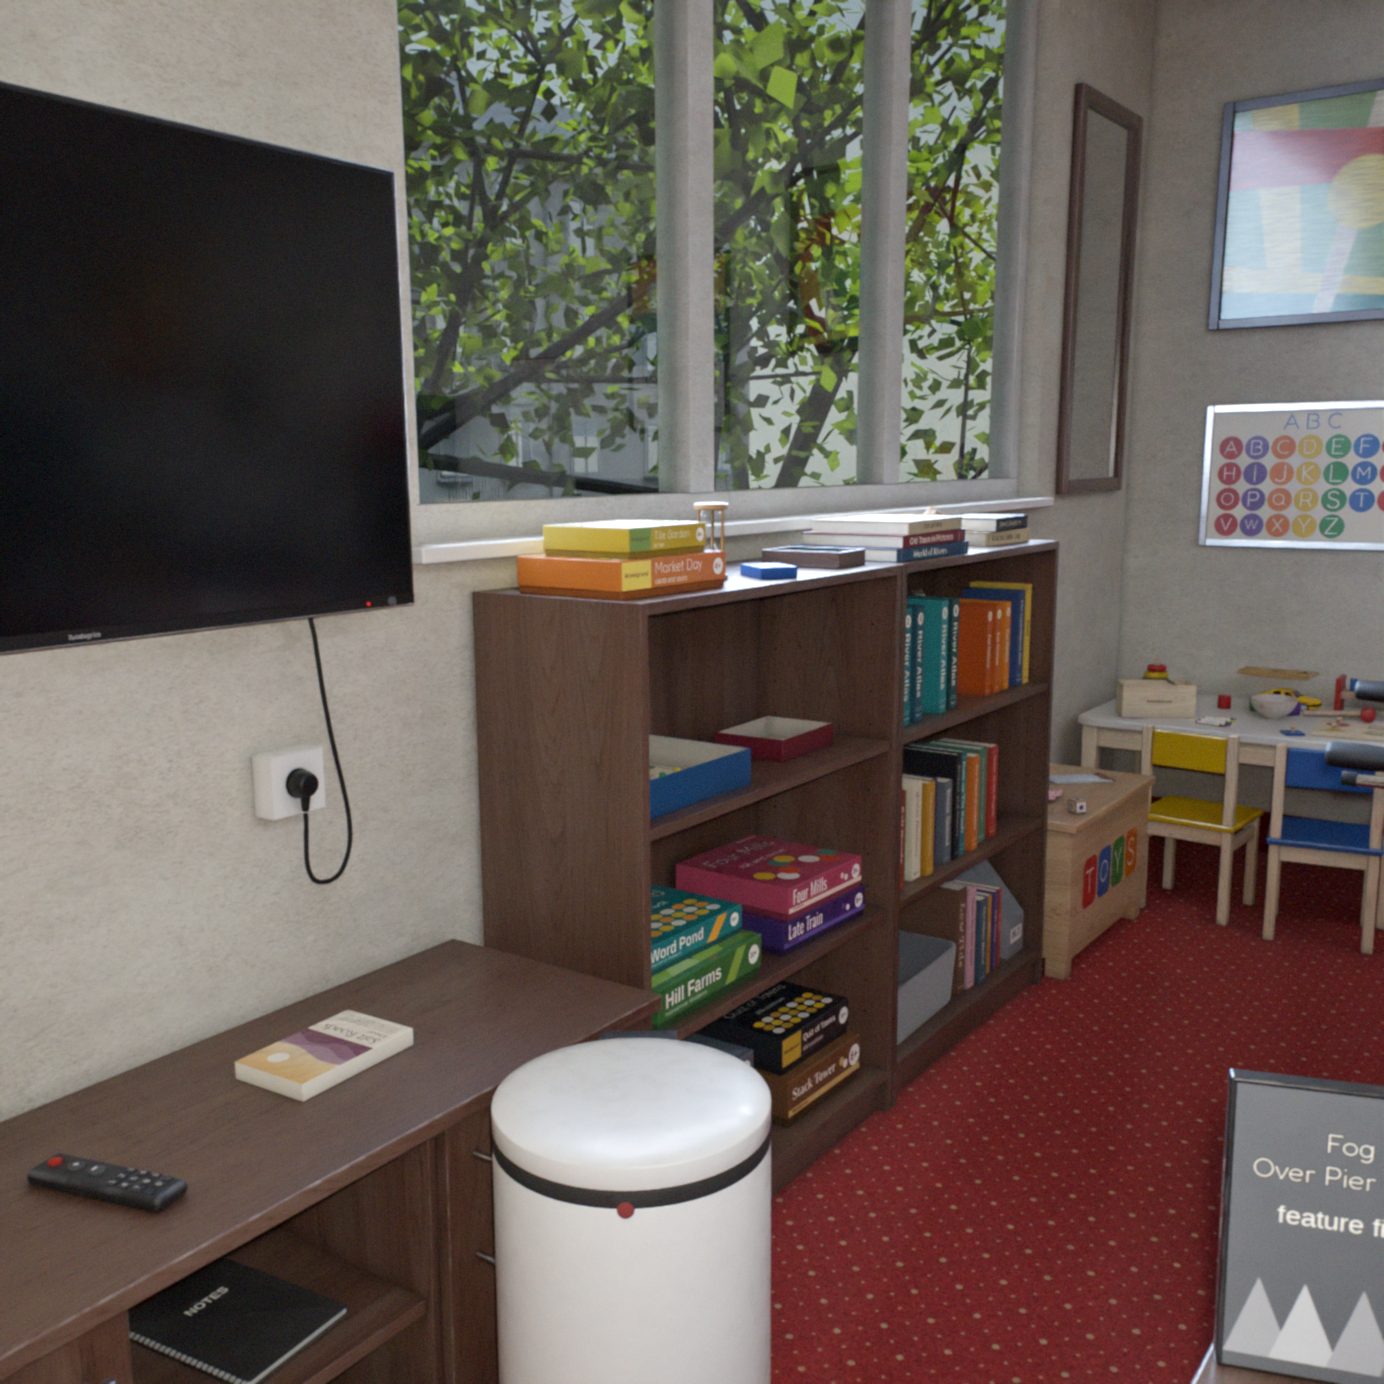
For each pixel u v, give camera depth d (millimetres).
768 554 2508
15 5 1457
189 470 1580
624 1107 1446
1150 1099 2762
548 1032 1763
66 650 1565
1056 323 3900
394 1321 1582
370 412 1789
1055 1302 2110
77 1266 1271
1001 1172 2484
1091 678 4450
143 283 1513
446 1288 1612
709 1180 1375
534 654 2015
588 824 2003
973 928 3088
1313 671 4306
